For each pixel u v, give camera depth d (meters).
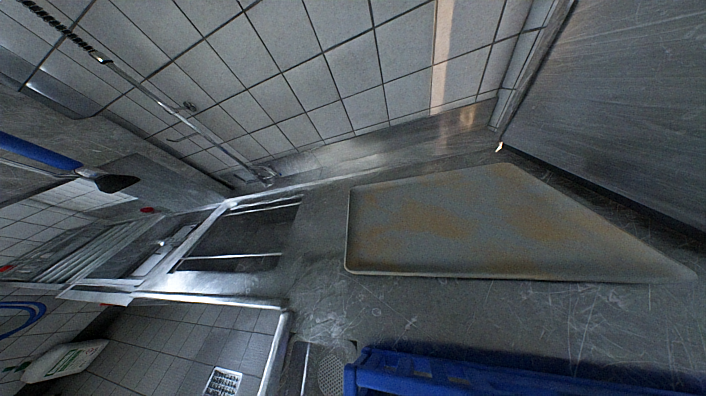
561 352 0.188
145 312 1.419
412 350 0.228
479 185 0.387
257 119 0.611
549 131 0.355
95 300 0.575
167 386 0.920
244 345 0.958
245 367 0.872
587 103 0.283
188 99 0.554
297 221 0.550
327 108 0.566
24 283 0.883
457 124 0.584
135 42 0.428
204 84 0.511
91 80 0.511
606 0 0.232
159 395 0.899
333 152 0.720
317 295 0.332
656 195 0.240
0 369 1.037
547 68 0.324
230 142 0.712
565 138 0.330
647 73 0.217
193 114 0.602
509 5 0.355
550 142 0.360
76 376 1.152
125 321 1.412
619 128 0.256
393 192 0.468
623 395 0.146
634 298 0.202
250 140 0.698
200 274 0.498
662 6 0.194
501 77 0.470
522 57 0.403
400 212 0.401
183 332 1.151
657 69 0.209
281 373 0.255
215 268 0.698
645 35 0.210
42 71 0.494
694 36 0.182
